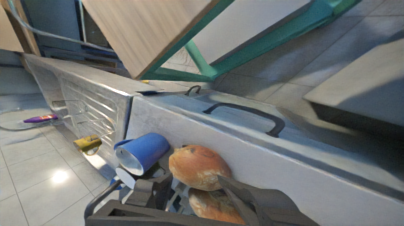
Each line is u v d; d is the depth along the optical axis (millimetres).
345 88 363
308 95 516
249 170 161
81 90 394
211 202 185
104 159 606
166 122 216
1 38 609
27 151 612
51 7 1002
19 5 548
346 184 110
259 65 624
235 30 468
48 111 1030
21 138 685
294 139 208
